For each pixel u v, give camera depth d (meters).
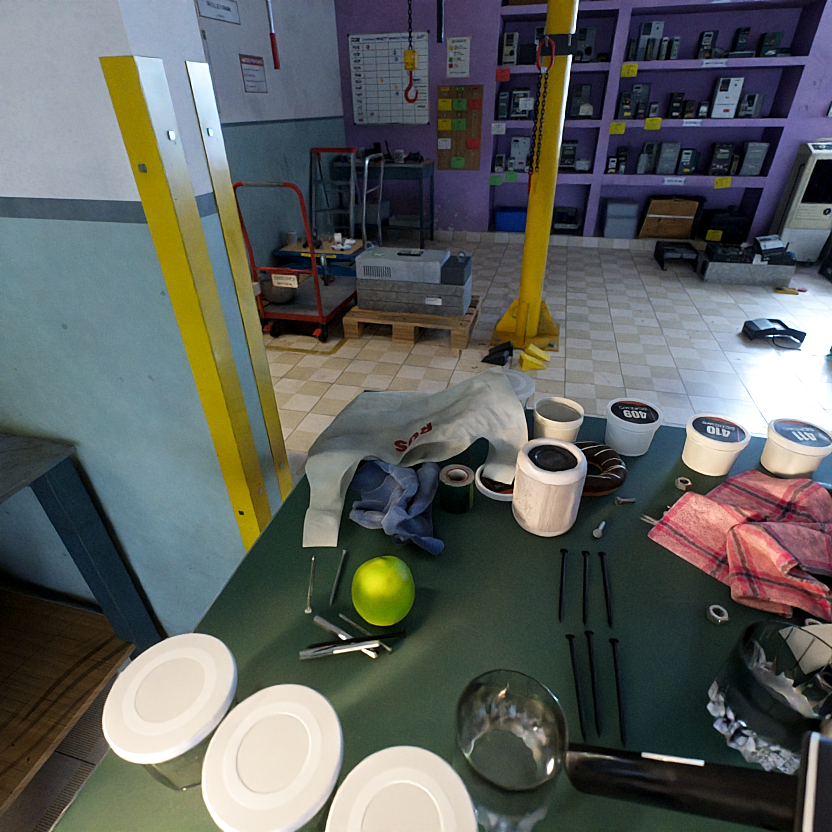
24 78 0.523
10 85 0.531
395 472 0.684
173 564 0.967
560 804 0.392
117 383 0.735
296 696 0.375
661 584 0.569
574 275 4.243
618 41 4.161
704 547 0.609
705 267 4.039
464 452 0.788
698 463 0.731
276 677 0.482
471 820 0.309
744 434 0.712
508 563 0.597
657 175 4.595
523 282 2.937
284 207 4.127
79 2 0.470
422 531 0.610
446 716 0.449
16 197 0.605
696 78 4.539
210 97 0.592
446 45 4.474
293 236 4.082
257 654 0.502
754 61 4.014
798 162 4.103
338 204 5.143
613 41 4.223
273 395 0.825
